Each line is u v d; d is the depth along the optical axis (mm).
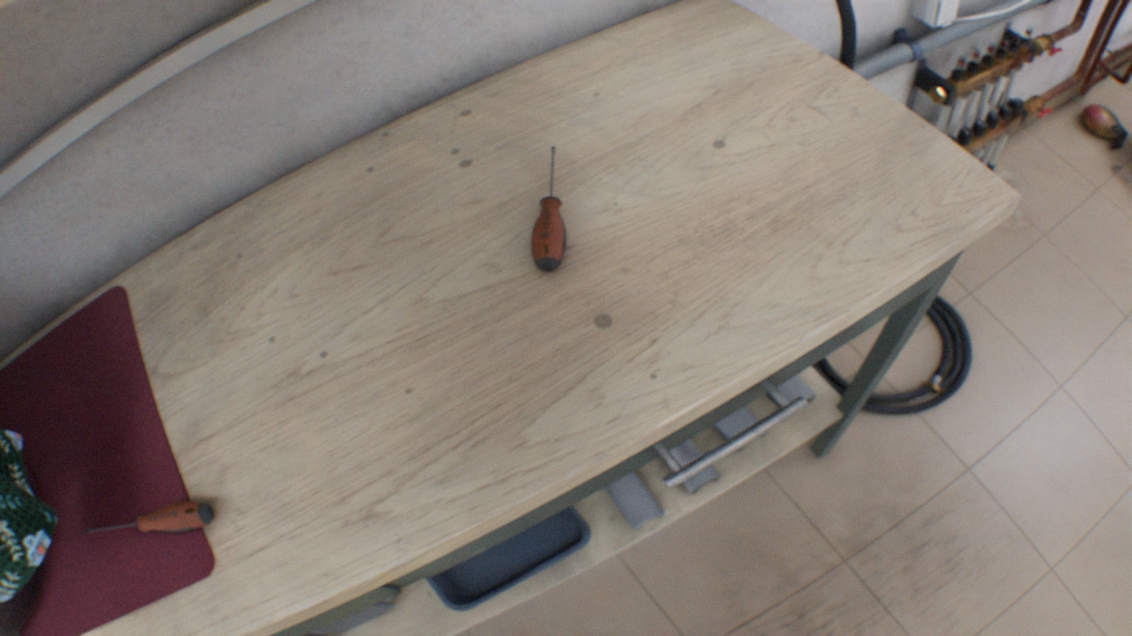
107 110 491
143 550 480
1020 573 1114
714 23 723
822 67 664
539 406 511
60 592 461
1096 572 1066
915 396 1337
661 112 654
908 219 552
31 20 388
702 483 1037
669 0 752
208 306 607
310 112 643
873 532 1230
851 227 555
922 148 591
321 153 693
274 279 611
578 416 502
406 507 482
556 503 586
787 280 538
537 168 635
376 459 505
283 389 548
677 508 1062
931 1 930
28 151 466
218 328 591
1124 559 1062
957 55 1193
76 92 470
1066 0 1239
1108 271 1430
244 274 620
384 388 536
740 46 696
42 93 446
